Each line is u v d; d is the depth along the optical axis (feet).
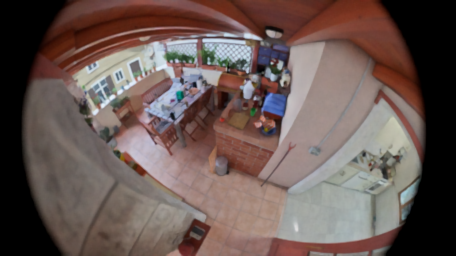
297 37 2.557
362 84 1.283
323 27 0.776
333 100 2.082
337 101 2.023
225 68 9.668
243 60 8.240
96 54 2.318
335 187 5.436
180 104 7.054
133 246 0.636
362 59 0.943
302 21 1.509
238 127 4.714
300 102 2.860
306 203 5.160
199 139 8.540
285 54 7.018
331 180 5.261
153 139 7.580
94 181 0.352
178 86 9.032
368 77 1.051
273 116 5.059
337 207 4.359
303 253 1.687
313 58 2.100
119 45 3.261
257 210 5.261
